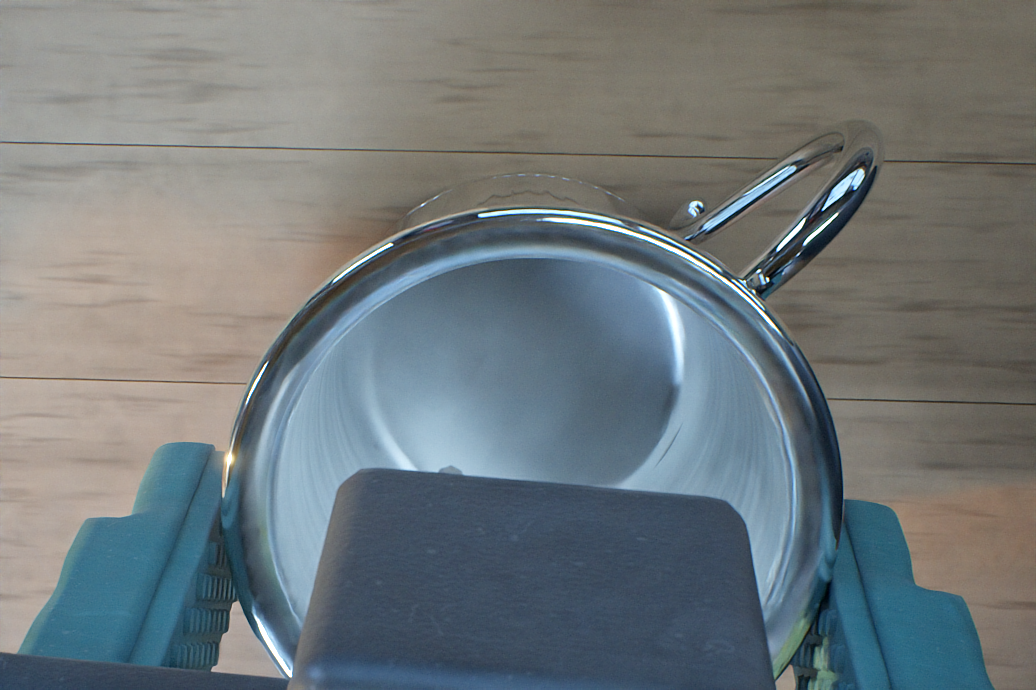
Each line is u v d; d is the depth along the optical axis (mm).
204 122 280
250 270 287
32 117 281
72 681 175
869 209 279
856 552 239
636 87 275
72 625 211
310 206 283
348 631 138
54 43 277
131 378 294
